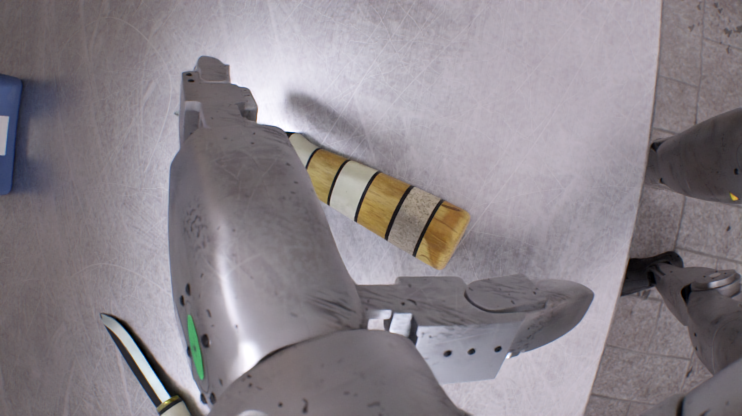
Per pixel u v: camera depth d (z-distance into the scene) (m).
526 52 0.252
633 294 1.036
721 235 0.981
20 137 0.331
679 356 1.017
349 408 0.089
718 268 0.986
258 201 0.125
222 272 0.114
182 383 0.310
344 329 0.116
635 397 1.045
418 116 0.266
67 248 0.325
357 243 0.278
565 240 0.255
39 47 0.323
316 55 0.276
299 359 0.098
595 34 0.243
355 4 0.269
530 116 0.254
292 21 0.277
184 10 0.292
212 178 0.127
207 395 0.128
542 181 0.255
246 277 0.114
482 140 0.260
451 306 0.147
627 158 0.245
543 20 0.249
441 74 0.262
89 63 0.311
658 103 0.996
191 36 0.292
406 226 0.250
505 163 0.259
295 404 0.090
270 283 0.114
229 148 0.138
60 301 0.330
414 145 0.268
